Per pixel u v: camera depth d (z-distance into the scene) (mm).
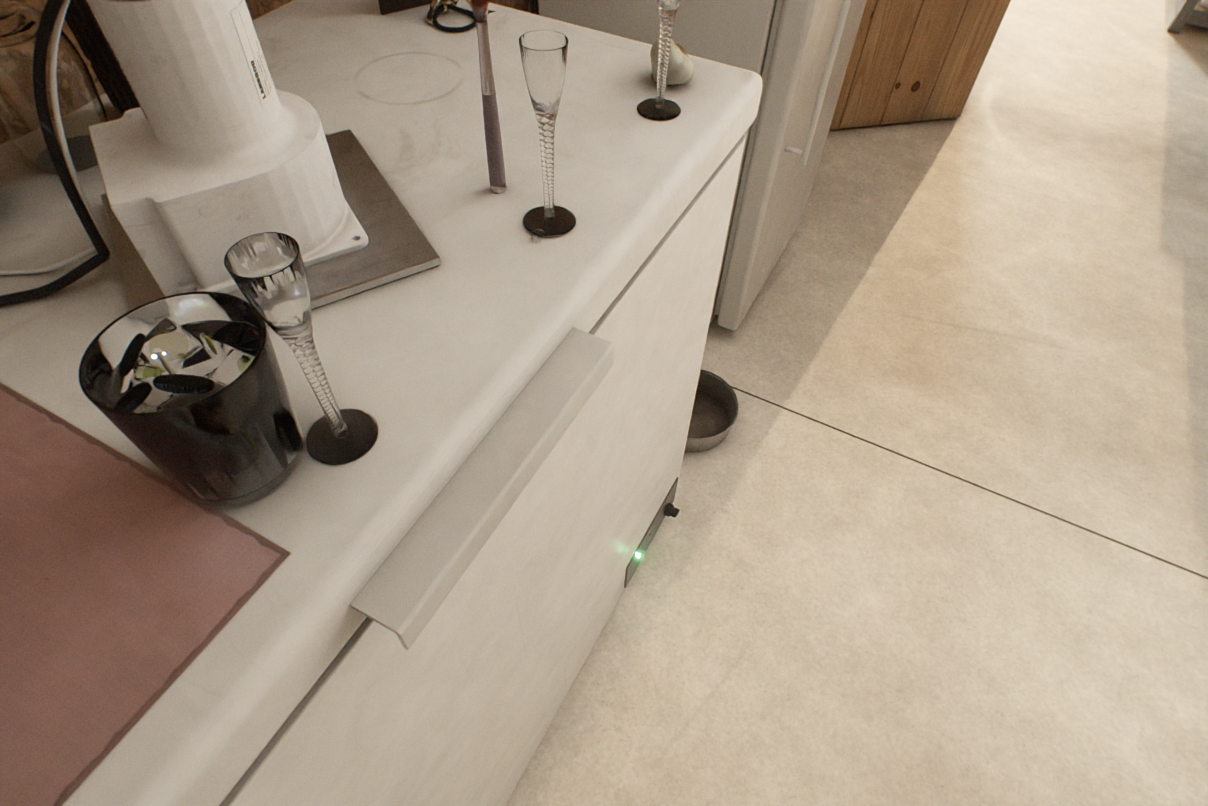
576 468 672
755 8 1117
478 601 570
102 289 498
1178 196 2075
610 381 662
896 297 1771
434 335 476
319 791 442
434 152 616
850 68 2096
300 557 372
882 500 1394
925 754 1102
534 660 822
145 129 476
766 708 1141
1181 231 1968
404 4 793
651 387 818
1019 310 1750
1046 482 1429
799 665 1186
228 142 444
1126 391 1588
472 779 777
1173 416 1545
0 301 480
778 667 1183
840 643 1211
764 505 1381
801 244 1897
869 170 2128
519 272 519
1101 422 1530
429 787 646
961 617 1245
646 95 687
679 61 671
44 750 310
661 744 1104
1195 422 1536
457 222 555
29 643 340
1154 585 1291
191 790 314
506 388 456
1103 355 1658
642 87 697
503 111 663
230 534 379
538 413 460
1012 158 2186
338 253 510
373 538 383
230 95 427
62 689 327
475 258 528
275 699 347
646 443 912
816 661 1191
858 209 2002
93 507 387
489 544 542
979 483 1424
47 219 547
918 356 1643
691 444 1431
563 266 524
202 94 418
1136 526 1368
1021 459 1464
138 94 423
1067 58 2624
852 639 1216
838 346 1659
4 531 377
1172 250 1913
